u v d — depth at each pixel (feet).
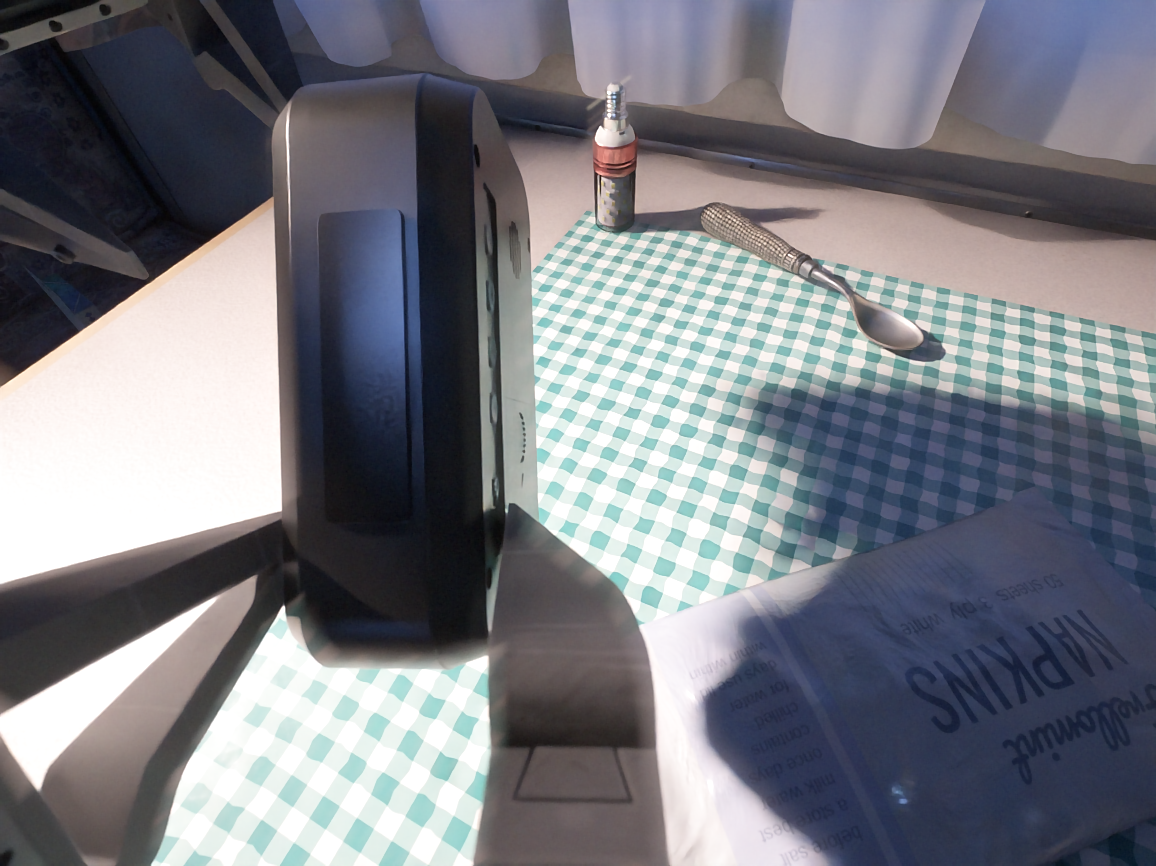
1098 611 0.781
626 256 1.378
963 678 0.710
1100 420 1.014
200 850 0.693
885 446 1.002
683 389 1.108
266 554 0.405
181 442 1.093
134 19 1.880
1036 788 0.648
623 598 0.273
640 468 0.997
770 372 1.121
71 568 0.314
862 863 0.617
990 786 0.650
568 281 1.330
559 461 1.011
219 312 1.329
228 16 0.509
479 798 0.711
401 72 1.953
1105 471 0.950
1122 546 0.869
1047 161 1.278
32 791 0.253
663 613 0.841
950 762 0.661
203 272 1.429
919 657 0.727
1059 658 0.719
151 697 0.343
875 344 1.153
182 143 2.769
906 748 0.670
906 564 0.827
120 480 1.045
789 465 0.987
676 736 0.724
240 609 0.390
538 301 1.291
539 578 0.302
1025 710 0.688
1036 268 1.279
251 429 1.105
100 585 0.294
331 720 0.774
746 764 0.684
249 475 1.037
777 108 1.439
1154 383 1.059
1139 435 0.991
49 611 0.264
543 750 0.217
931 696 0.700
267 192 2.753
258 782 0.733
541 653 0.227
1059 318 1.175
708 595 0.854
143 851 0.314
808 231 1.407
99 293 2.807
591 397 1.107
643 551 0.904
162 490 1.027
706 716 0.724
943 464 0.975
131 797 0.308
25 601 0.272
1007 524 0.872
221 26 0.528
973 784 0.651
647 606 0.849
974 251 1.327
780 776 0.670
